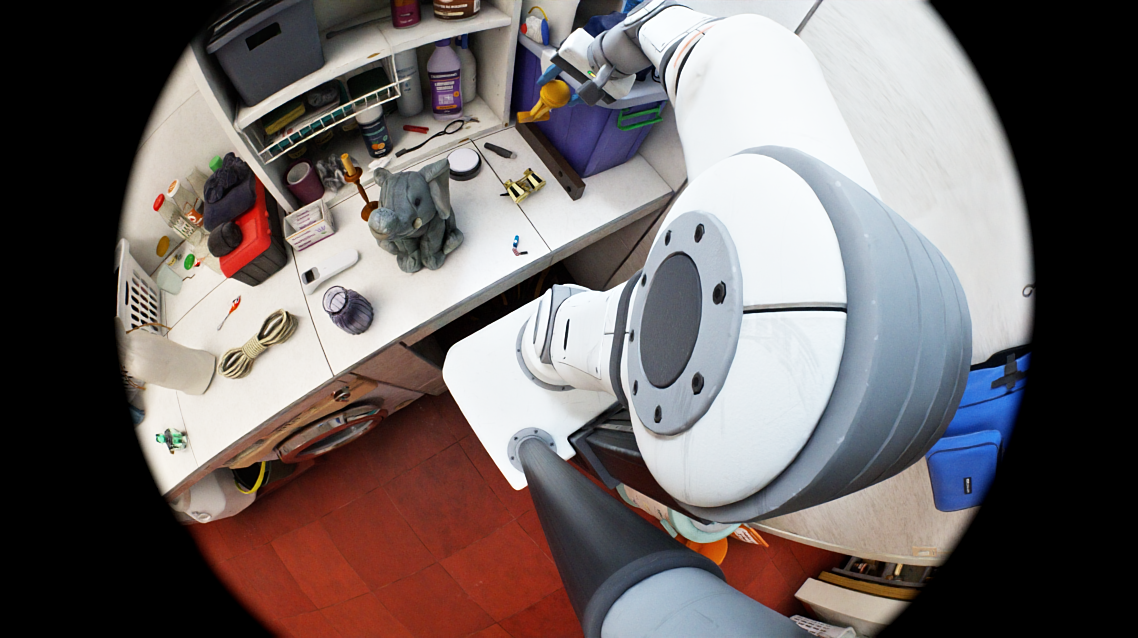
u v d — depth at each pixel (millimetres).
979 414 211
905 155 313
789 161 56
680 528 838
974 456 181
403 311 588
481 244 670
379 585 954
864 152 378
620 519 120
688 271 71
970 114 168
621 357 152
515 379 590
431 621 935
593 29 462
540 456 334
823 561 1353
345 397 630
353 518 1064
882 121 320
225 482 654
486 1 518
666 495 292
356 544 1014
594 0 558
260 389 454
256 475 835
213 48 164
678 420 63
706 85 109
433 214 507
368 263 603
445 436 1323
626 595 68
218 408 402
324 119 464
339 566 934
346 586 895
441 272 632
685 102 123
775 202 50
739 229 57
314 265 572
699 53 107
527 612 1060
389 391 948
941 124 228
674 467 64
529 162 772
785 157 57
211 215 373
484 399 566
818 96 79
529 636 999
